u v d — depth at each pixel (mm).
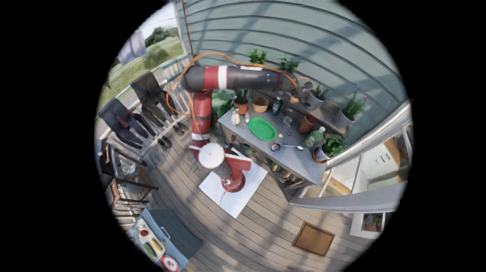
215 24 659
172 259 443
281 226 1133
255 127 892
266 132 882
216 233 1027
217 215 1164
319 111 710
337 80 544
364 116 554
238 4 443
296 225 1137
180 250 555
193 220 1075
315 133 676
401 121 298
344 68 457
